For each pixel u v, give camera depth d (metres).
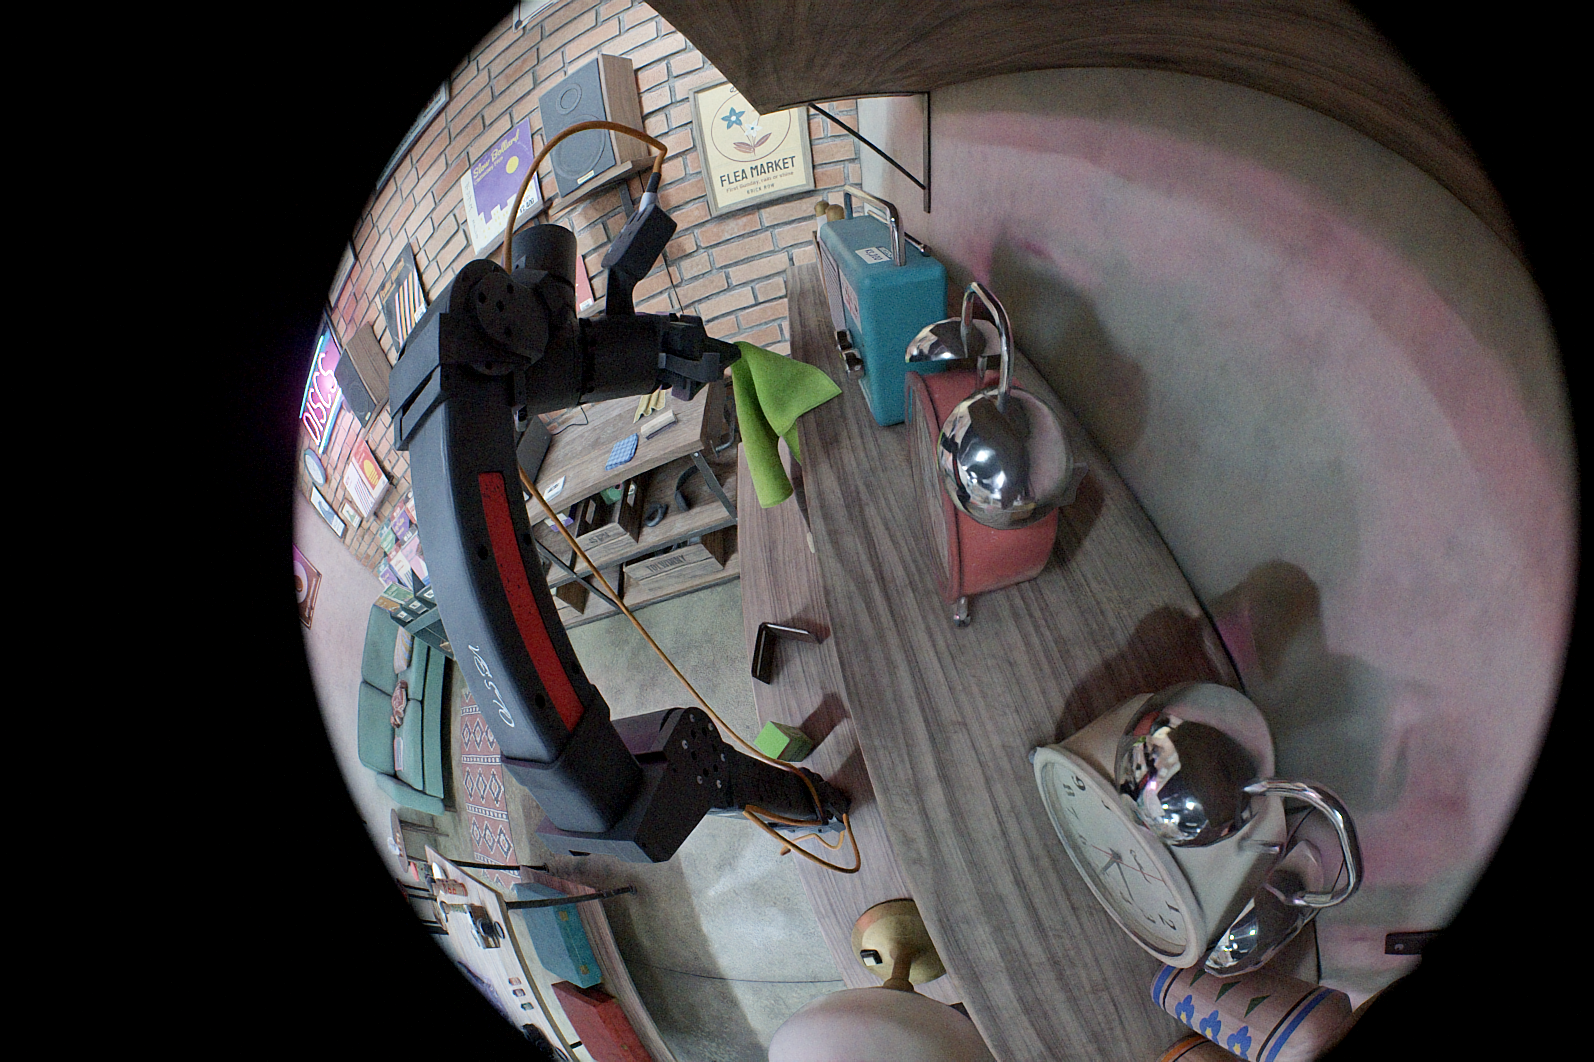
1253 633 0.173
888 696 0.189
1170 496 0.231
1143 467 0.252
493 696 0.061
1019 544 0.140
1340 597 0.109
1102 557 0.236
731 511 1.095
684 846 0.816
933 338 0.139
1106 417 0.278
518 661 0.072
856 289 0.206
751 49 0.073
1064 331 0.293
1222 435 0.174
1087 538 0.244
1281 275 0.101
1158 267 0.174
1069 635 0.207
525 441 0.709
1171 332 0.186
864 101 0.560
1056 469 0.111
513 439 0.090
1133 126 0.129
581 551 0.223
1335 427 0.101
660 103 0.380
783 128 0.603
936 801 0.158
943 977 0.270
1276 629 0.154
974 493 0.112
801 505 0.465
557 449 0.847
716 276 0.880
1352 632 0.101
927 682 0.193
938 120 0.329
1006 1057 0.056
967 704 0.187
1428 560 0.057
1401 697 0.064
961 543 0.134
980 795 0.159
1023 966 0.100
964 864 0.138
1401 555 0.072
